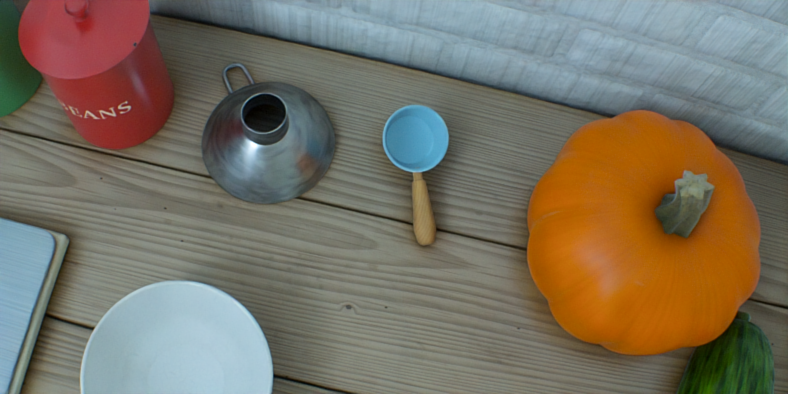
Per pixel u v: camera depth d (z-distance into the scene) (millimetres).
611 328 598
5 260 646
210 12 781
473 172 759
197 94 761
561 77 765
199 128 747
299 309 689
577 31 691
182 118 749
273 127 756
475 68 785
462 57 770
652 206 606
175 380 644
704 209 581
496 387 680
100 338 606
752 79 688
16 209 695
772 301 740
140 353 642
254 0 749
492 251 730
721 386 616
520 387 682
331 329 685
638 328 594
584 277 598
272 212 722
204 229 708
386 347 684
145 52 635
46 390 634
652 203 606
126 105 662
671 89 737
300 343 677
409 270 714
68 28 597
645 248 584
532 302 714
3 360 612
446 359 685
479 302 709
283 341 676
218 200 721
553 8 663
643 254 582
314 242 715
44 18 600
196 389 643
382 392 668
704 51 667
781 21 599
